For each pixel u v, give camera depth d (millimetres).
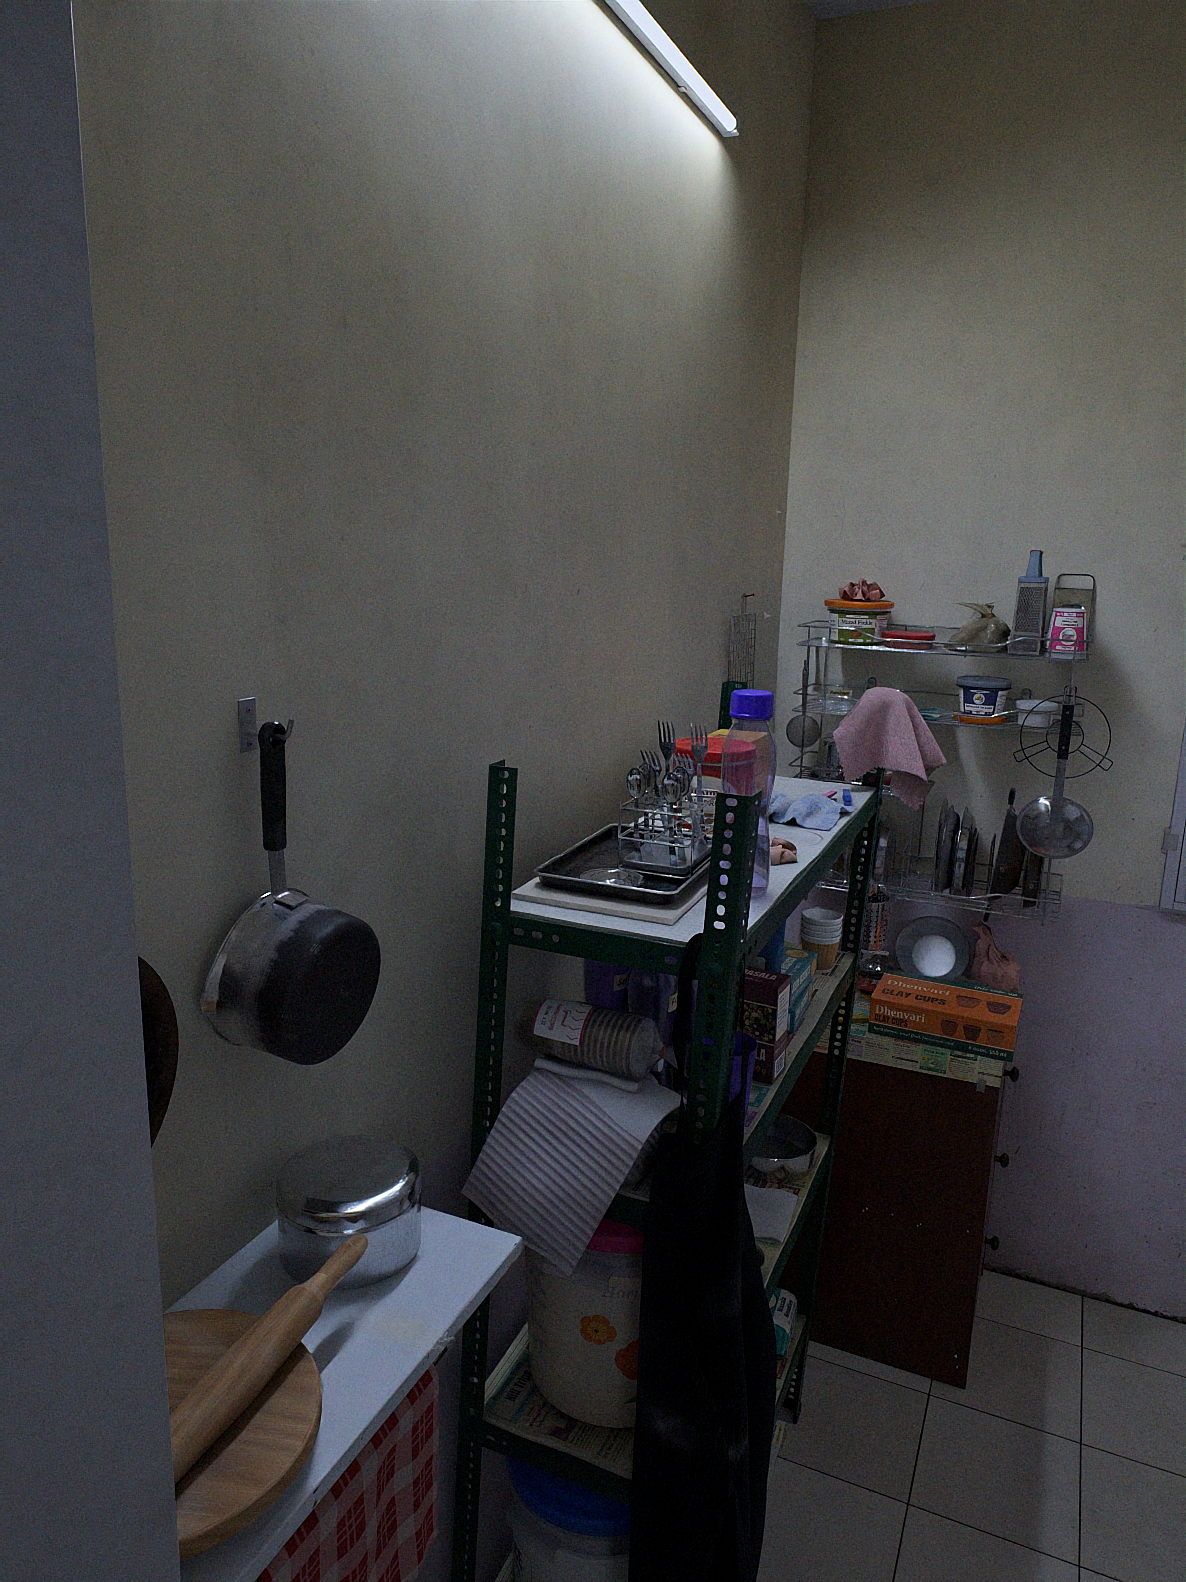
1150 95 2150
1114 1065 2520
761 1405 1371
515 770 1215
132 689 851
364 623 1117
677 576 1953
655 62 1623
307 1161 1045
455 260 1196
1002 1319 2562
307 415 1002
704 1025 1178
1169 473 2256
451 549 1253
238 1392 785
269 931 955
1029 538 2387
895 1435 2219
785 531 2603
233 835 973
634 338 1663
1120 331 2245
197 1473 750
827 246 2446
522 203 1314
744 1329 1344
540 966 1600
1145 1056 2488
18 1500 413
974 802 2539
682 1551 1234
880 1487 2095
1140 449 2270
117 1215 443
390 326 1102
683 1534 1231
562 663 1556
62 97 366
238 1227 1039
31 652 378
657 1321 1223
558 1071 1310
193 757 918
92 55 758
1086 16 2169
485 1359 1396
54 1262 416
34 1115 400
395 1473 940
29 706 380
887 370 2443
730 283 2042
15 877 382
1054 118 2223
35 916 391
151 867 889
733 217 2017
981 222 2312
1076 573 2362
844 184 2408
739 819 1117
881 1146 2318
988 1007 2252
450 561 1254
